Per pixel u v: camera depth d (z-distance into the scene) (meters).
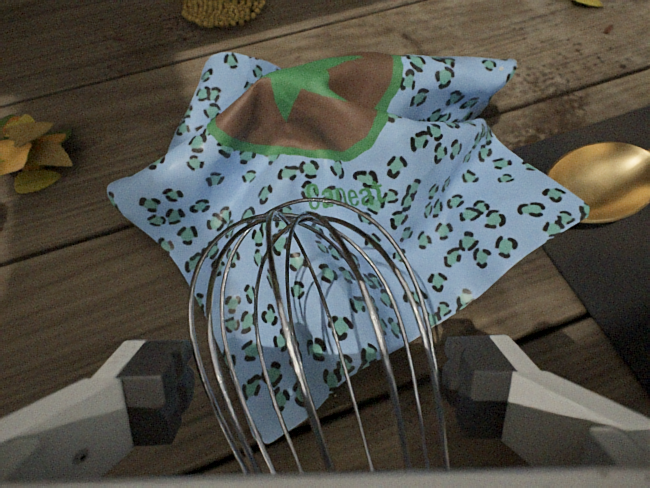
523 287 0.220
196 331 0.214
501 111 0.291
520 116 0.284
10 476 0.054
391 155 0.195
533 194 0.218
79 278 0.233
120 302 0.224
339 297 0.179
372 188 0.202
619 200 0.234
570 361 0.200
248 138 0.208
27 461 0.057
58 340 0.215
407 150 0.196
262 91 0.194
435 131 0.203
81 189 0.265
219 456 0.186
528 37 0.327
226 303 0.218
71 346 0.213
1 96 0.313
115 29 0.352
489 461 0.180
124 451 0.080
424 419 0.189
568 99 0.290
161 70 0.322
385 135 0.191
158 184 0.203
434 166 0.210
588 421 0.067
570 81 0.300
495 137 0.250
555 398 0.072
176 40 0.341
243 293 0.216
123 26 0.354
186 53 0.332
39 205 0.259
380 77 0.199
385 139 0.191
